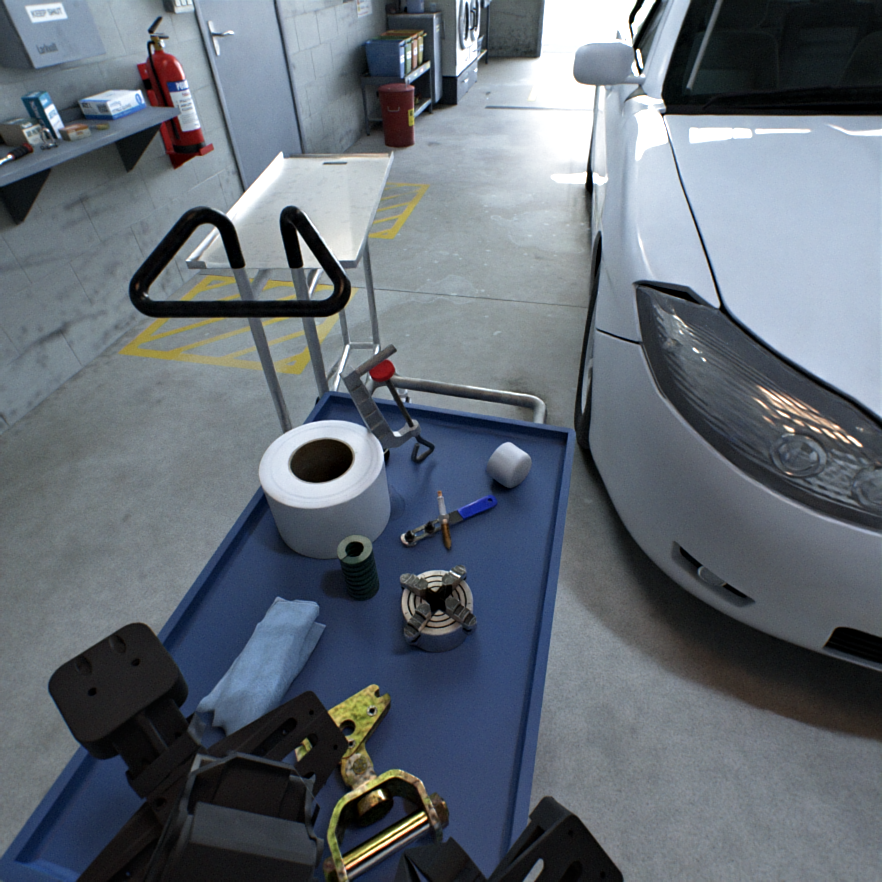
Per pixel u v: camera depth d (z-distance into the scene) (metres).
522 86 6.918
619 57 1.821
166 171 2.717
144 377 2.315
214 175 3.091
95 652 0.268
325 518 0.622
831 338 0.971
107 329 2.479
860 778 1.181
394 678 0.567
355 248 1.118
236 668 0.537
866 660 1.097
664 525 1.187
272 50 3.511
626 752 1.220
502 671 0.571
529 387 2.227
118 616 1.487
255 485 1.842
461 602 0.585
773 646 1.399
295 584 0.653
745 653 1.386
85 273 2.325
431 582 0.605
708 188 1.334
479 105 6.138
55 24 1.934
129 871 0.265
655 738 1.241
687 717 1.274
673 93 1.843
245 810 0.228
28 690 1.343
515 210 3.703
